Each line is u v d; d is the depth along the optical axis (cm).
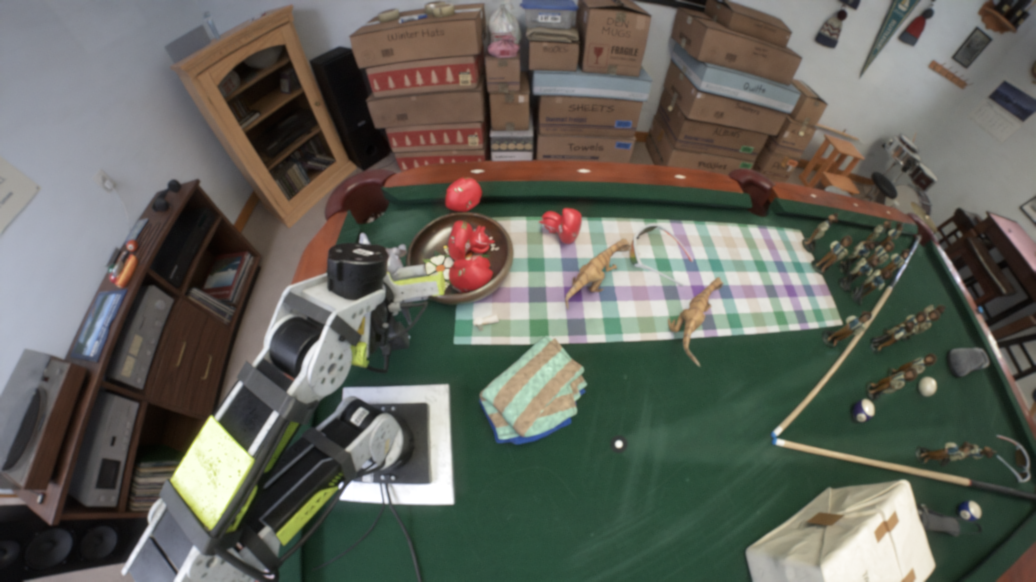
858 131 173.3
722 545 41.1
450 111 158.5
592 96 154.6
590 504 47.2
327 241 70.6
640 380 58.1
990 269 81.5
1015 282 91.7
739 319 63.9
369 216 96.6
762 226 78.3
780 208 78.2
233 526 15.8
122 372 68.6
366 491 46.3
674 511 45.5
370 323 31.4
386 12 124.5
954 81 101.6
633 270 70.4
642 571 40.4
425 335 63.1
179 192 101.6
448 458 49.9
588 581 40.2
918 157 141.9
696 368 58.8
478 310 65.7
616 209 80.0
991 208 106.4
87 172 65.7
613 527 44.9
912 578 18.0
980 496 30.8
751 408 53.9
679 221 78.1
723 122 152.5
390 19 122.7
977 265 89.4
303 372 23.4
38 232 48.2
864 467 43.3
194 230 109.2
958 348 54.2
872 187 192.4
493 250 71.4
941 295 65.7
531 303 66.5
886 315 62.7
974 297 126.0
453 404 56.2
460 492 48.4
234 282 140.4
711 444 51.1
